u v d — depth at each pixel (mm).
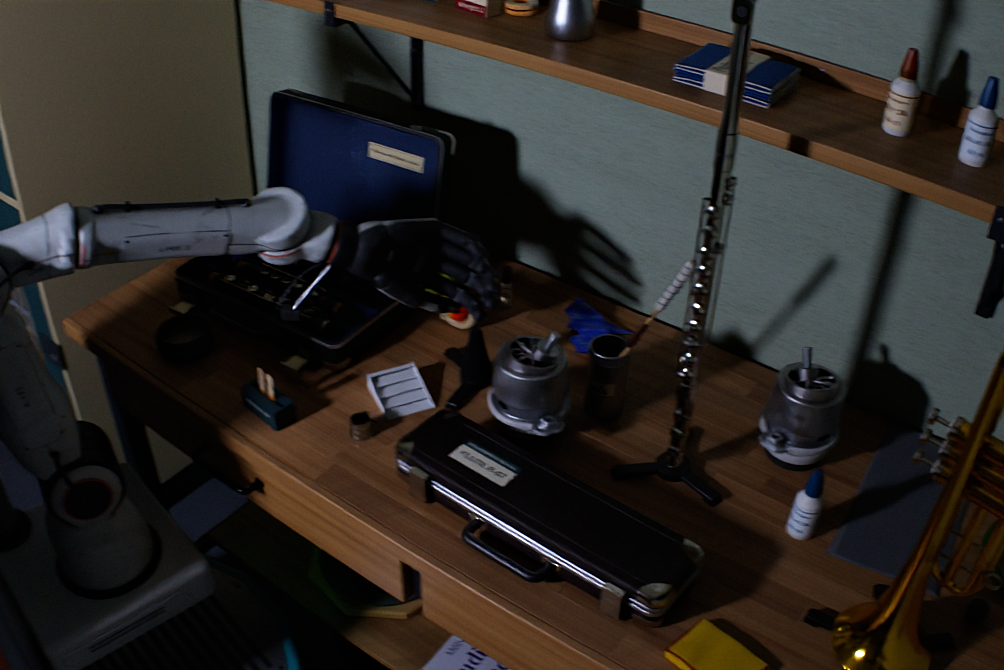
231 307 1490
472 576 1135
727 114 985
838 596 1120
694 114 1134
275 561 1869
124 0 1594
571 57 1229
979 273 1209
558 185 1575
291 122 1637
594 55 1239
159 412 1473
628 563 1086
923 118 1140
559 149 1538
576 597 1115
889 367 1362
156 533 1431
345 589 1792
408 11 1366
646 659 1046
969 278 1222
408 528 1192
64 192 1651
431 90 1638
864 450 1332
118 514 1313
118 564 1314
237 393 1383
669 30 1309
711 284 1109
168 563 1387
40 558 1371
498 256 1705
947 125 1128
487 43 1265
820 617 1081
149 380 1397
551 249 1650
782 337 1453
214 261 1610
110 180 1730
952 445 905
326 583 1810
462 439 1243
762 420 1297
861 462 1312
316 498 1239
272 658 1587
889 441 1343
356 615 1771
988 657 1040
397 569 1243
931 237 1230
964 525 1215
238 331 1446
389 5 1389
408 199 1562
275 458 1279
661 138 1415
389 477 1262
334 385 1407
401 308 1514
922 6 1090
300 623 1963
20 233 1054
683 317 1551
